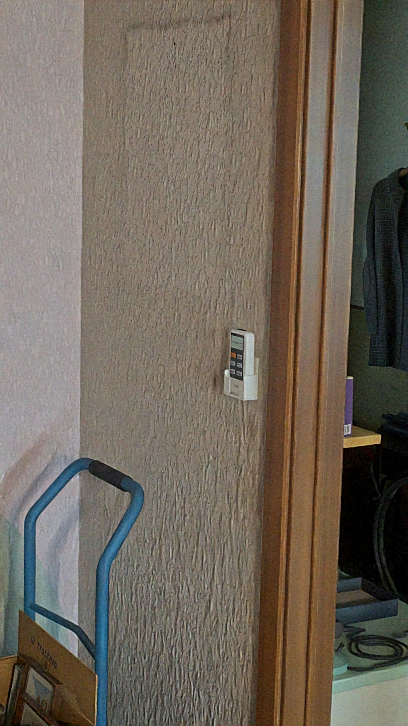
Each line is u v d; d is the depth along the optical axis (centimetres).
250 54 225.9
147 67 258.1
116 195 273.4
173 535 261.6
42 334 288.4
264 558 230.2
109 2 270.3
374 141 530.2
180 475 257.5
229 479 241.4
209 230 241.7
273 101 220.7
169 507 262.3
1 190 278.0
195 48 241.7
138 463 272.8
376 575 505.3
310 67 211.1
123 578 282.5
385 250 517.7
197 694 257.4
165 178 254.8
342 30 211.8
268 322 226.6
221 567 246.0
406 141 513.0
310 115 212.6
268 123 222.5
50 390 291.6
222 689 248.8
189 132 245.6
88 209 285.4
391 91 518.9
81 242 289.6
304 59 211.3
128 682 283.8
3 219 279.3
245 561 238.4
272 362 223.9
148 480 269.4
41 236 284.4
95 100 278.9
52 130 281.7
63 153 283.9
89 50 279.8
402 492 529.6
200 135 242.2
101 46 274.8
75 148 285.2
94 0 276.2
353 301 549.5
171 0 248.2
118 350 277.4
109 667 291.7
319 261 218.3
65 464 296.6
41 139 280.8
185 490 256.1
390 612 278.4
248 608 238.6
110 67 271.9
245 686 241.4
